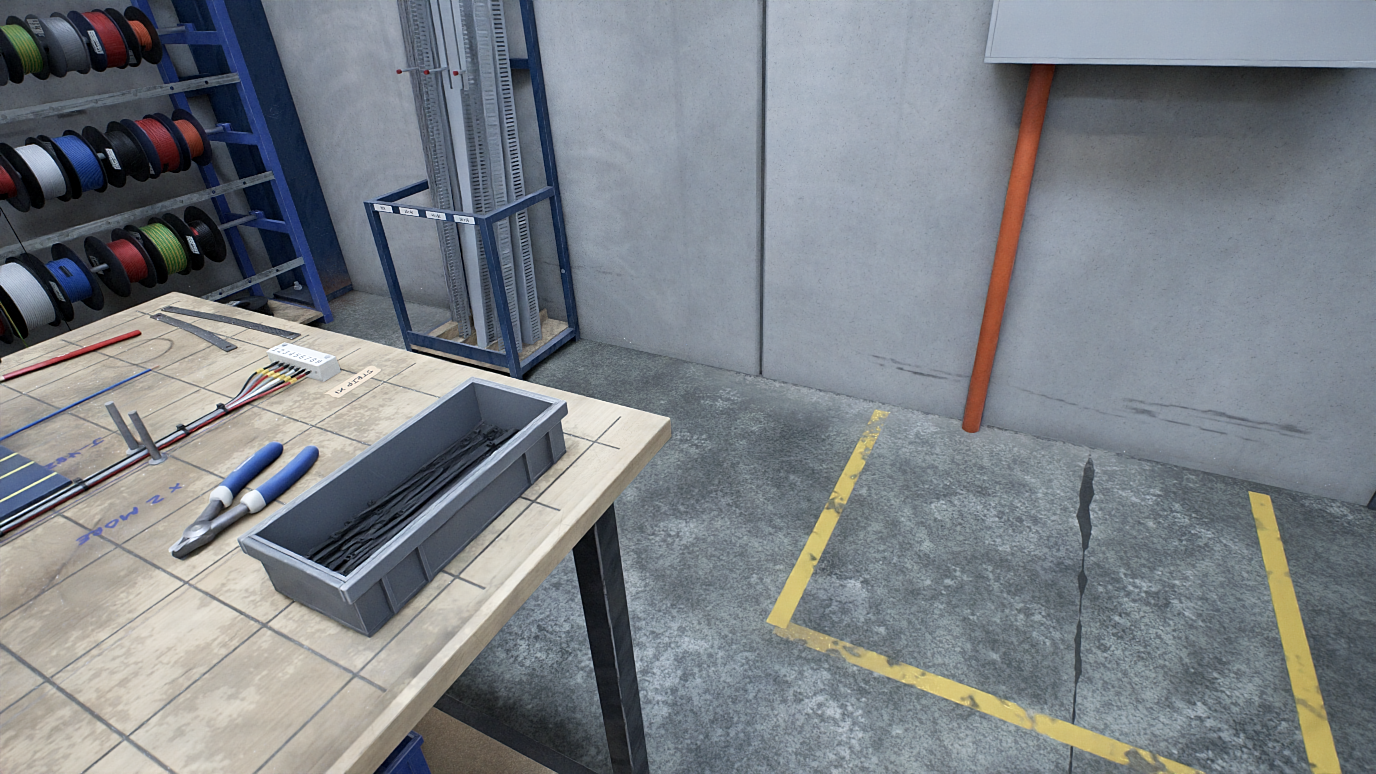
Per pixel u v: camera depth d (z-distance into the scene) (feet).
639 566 5.772
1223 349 5.877
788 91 6.495
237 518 2.065
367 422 2.513
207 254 9.334
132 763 1.456
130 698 1.589
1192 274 5.716
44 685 1.630
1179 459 6.483
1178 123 5.280
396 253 10.204
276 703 1.560
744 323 7.983
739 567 5.709
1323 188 5.077
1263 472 6.202
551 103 7.744
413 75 8.014
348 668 1.629
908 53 5.887
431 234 9.665
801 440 7.134
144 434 2.309
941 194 6.314
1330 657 4.754
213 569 1.924
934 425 7.242
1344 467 5.888
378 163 9.466
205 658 1.673
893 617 5.212
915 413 7.442
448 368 2.821
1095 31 4.877
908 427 7.234
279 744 1.476
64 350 3.134
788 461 6.854
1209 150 5.273
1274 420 5.960
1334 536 5.679
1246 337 5.757
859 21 5.940
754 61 6.505
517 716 4.678
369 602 1.673
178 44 9.146
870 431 7.208
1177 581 5.368
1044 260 6.184
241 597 1.832
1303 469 6.041
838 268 7.124
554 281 9.027
